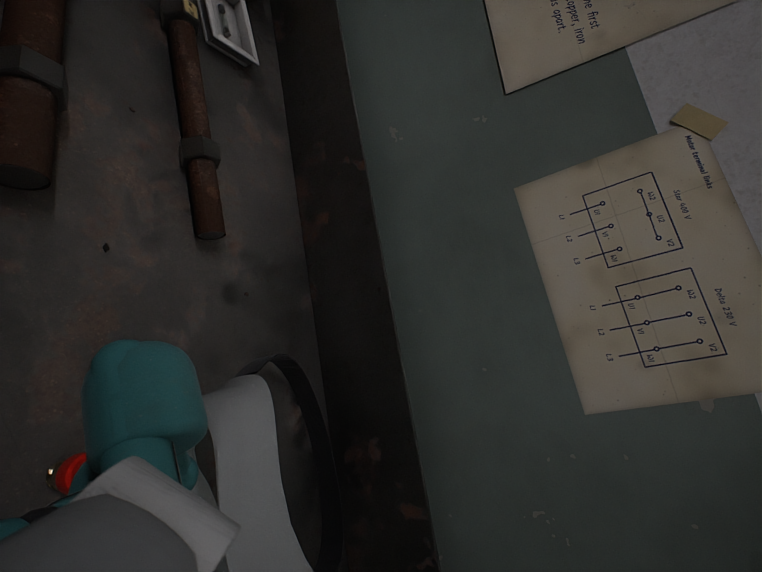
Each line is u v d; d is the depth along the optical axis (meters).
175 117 0.307
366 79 0.443
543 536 0.309
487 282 0.353
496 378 0.340
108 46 0.271
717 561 0.261
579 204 0.324
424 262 0.384
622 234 0.307
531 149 0.349
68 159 0.229
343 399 0.369
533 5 0.362
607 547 0.289
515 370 0.333
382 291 0.363
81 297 0.216
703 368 0.275
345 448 0.362
